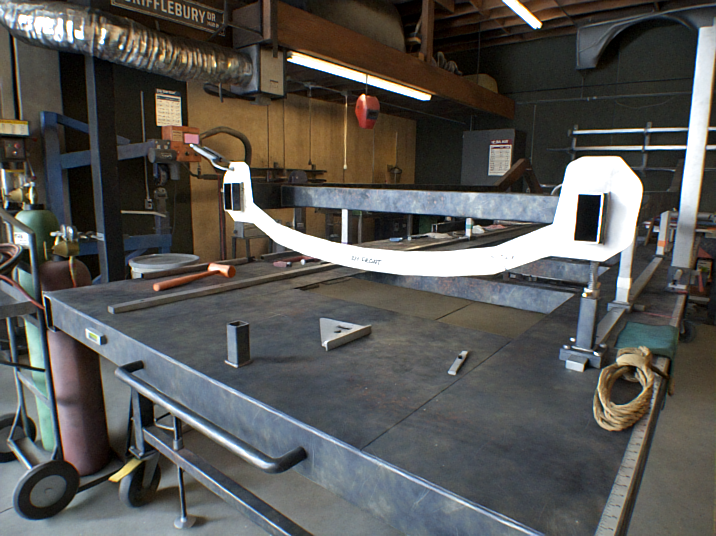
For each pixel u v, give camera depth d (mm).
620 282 1452
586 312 1027
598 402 818
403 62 5020
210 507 1887
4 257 1783
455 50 7977
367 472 682
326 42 4054
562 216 973
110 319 1287
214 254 5736
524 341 1173
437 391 884
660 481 2084
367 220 8149
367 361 1028
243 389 877
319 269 2032
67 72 4161
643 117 6569
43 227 1936
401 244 2947
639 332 1250
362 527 1799
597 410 788
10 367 3203
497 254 1078
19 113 3814
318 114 6847
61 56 4101
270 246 5538
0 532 1678
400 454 676
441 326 1287
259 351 1074
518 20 6468
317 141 6907
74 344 1847
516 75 7641
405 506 644
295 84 6108
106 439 2030
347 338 1144
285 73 3928
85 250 3889
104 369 3235
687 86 6171
